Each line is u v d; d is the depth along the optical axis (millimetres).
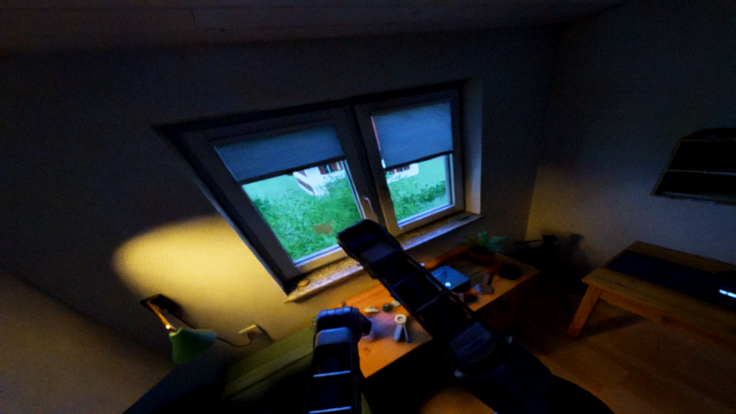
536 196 1826
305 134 980
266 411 1013
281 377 1019
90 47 557
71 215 688
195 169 884
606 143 1319
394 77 943
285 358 1075
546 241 1562
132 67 617
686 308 981
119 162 685
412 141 1237
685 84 1005
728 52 890
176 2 452
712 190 1010
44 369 628
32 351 626
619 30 1078
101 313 835
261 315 1158
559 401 320
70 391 652
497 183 1568
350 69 857
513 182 1648
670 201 1225
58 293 754
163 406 1124
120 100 633
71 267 740
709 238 1177
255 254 1042
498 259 1480
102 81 604
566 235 1786
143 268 833
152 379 906
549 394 319
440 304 410
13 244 660
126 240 775
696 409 1118
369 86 914
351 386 413
